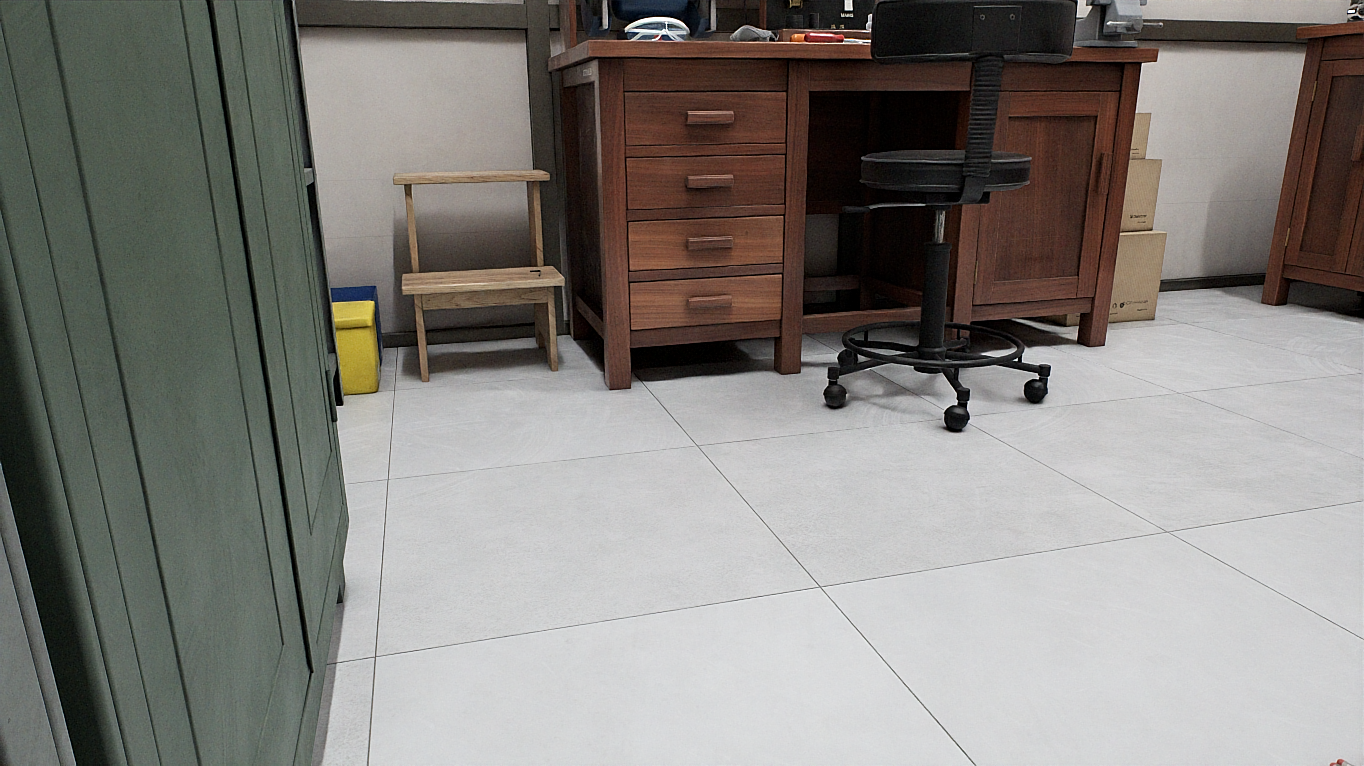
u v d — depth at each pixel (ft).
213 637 1.721
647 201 6.868
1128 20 7.246
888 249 9.158
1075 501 5.062
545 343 8.750
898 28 5.695
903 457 5.741
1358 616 3.876
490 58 8.240
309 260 3.643
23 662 0.961
